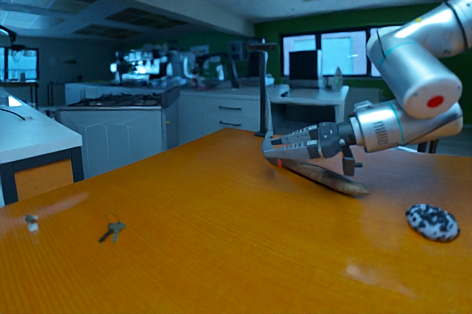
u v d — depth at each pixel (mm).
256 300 210
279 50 5385
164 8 3041
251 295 217
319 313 187
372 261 247
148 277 240
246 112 1679
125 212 379
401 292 192
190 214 384
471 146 2286
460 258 213
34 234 290
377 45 412
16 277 207
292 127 1816
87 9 4005
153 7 2951
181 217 374
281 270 252
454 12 303
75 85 3860
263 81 904
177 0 3262
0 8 3407
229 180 522
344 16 4391
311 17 4813
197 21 3844
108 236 311
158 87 2824
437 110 297
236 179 527
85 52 8050
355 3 3805
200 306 204
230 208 404
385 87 3963
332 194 434
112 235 314
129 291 217
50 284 209
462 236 250
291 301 206
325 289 216
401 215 333
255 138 878
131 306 198
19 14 3924
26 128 598
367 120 380
